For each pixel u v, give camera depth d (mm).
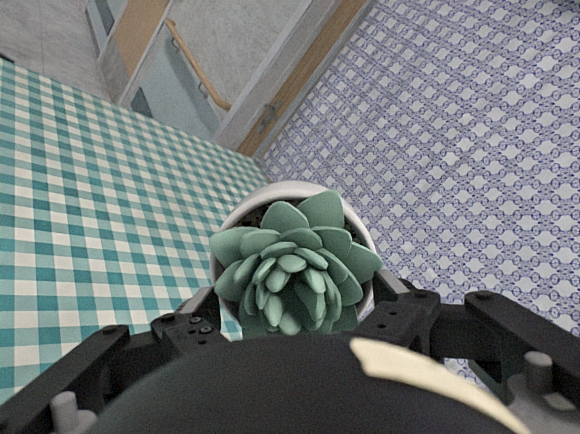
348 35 1246
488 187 880
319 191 173
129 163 892
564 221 766
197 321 108
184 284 702
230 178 1198
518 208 822
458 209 921
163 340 108
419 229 979
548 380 78
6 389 406
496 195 858
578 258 739
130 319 570
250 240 156
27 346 451
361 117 1172
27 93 843
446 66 1009
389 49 1145
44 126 792
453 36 1002
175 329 105
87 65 3305
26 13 3314
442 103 996
